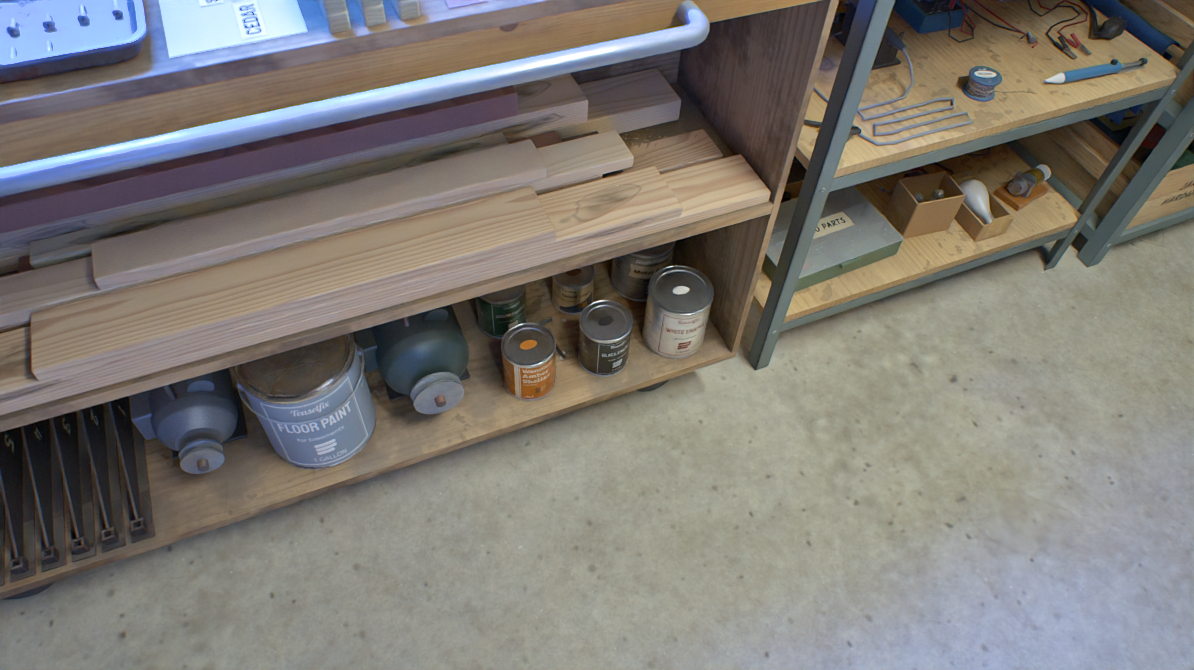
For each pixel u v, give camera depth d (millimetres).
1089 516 1454
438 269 1024
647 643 1289
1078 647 1310
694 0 863
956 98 1364
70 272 980
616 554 1377
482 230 1051
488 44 806
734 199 1162
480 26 787
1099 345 1698
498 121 1159
